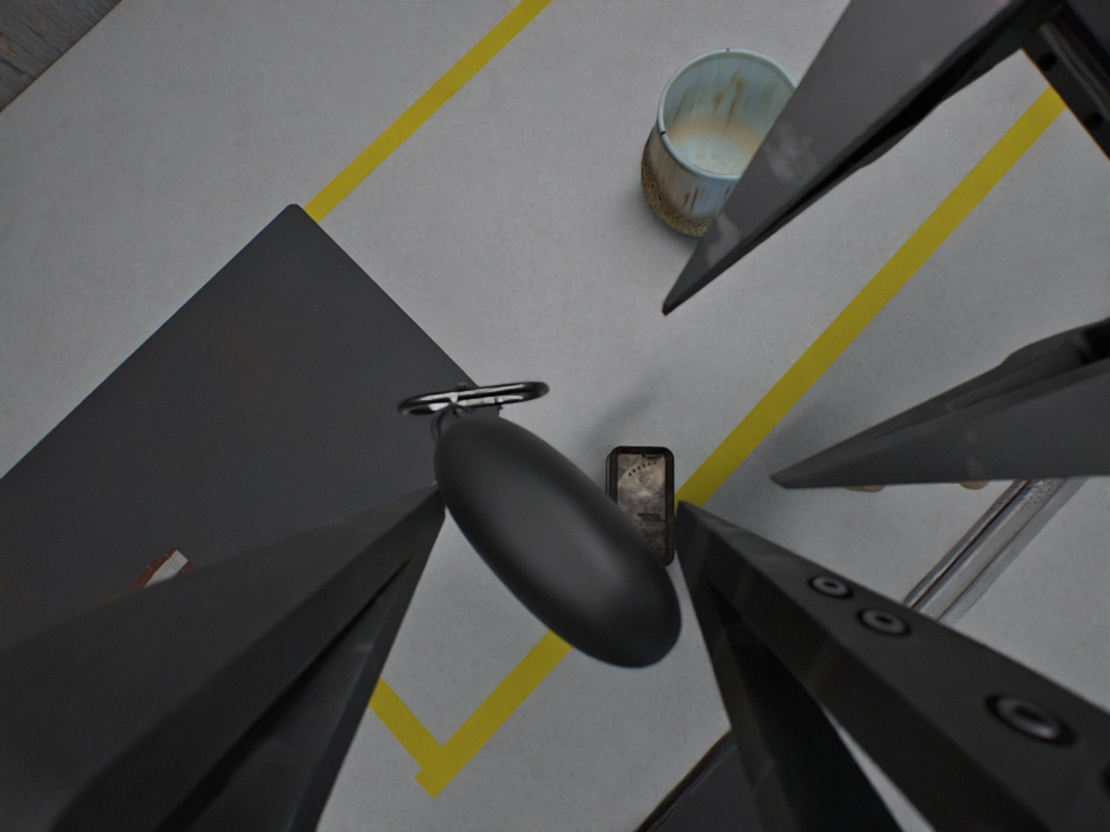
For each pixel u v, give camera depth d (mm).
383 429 351
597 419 343
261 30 408
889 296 339
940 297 336
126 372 373
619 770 313
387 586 82
